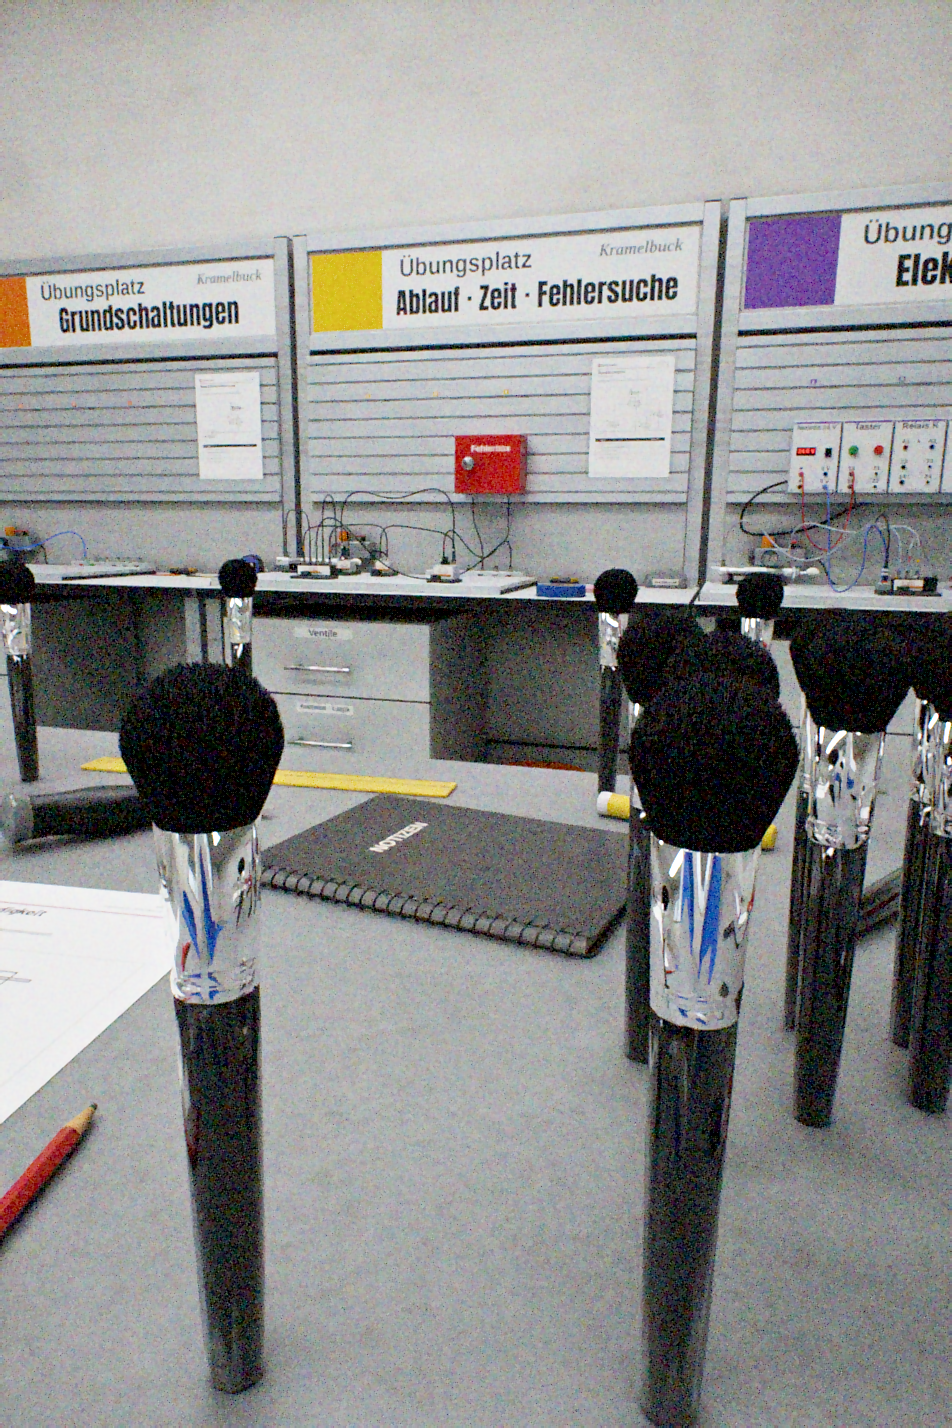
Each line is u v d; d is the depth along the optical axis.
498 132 2.362
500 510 2.488
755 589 0.609
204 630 2.246
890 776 1.849
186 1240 0.252
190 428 2.681
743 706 0.162
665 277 2.273
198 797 0.172
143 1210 0.263
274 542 2.695
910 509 2.209
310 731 2.198
